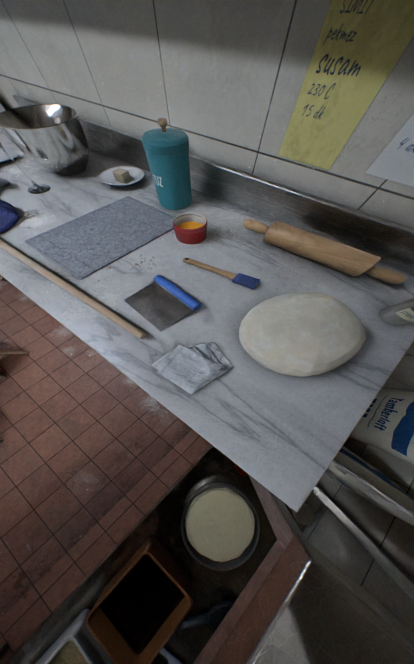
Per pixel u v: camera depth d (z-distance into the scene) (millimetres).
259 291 350
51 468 912
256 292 349
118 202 470
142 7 283
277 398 265
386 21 191
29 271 372
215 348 296
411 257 340
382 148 263
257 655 185
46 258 388
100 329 314
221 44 268
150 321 319
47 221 442
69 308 333
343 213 344
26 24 406
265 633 192
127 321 308
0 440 951
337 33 211
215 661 202
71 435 975
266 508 341
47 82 504
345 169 303
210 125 363
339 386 272
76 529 815
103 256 385
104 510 843
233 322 320
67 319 323
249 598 246
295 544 238
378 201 313
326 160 307
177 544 659
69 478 895
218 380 276
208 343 298
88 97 469
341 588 204
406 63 203
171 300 331
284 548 265
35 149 443
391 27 192
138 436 973
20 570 761
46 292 348
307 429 248
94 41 358
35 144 432
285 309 244
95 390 1077
